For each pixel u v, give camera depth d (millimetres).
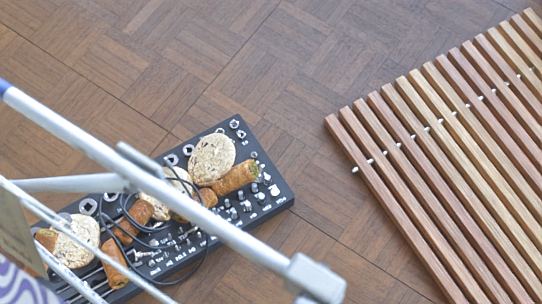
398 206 1364
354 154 1409
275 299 1320
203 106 1484
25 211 1394
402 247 1358
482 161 1400
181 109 1482
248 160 1344
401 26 1560
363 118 1450
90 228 1320
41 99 1495
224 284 1332
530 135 1443
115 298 1287
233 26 1564
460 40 1544
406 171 1393
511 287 1297
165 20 1572
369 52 1533
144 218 1311
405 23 1563
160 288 1330
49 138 1458
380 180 1386
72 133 581
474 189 1396
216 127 1425
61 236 1316
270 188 1371
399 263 1345
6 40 1557
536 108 1447
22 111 596
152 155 1440
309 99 1488
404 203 1376
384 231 1371
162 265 1311
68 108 1486
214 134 1368
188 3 1590
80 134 581
